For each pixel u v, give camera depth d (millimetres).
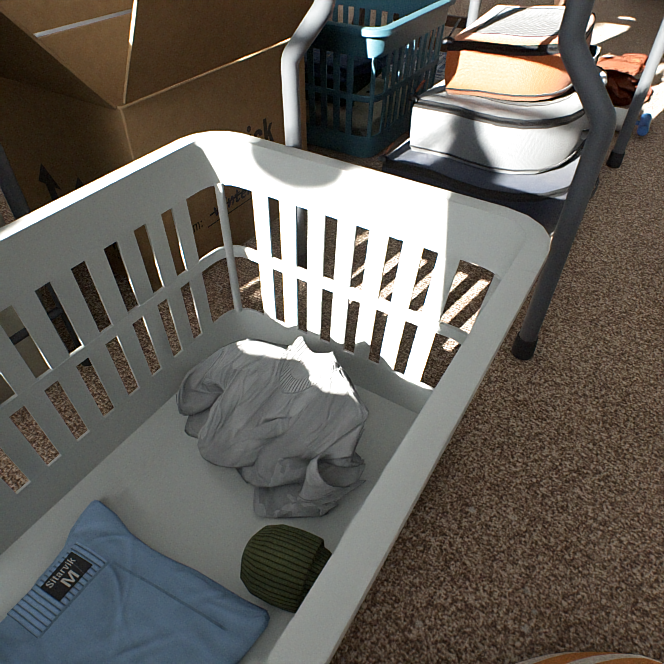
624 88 1310
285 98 626
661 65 1575
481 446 571
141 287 526
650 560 480
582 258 832
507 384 636
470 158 822
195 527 495
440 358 668
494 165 806
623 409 609
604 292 769
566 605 451
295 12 720
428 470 255
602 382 640
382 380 598
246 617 420
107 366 517
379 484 247
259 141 530
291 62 595
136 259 511
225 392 525
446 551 486
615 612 447
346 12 1249
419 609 448
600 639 432
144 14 493
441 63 1479
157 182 506
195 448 559
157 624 411
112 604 425
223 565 469
